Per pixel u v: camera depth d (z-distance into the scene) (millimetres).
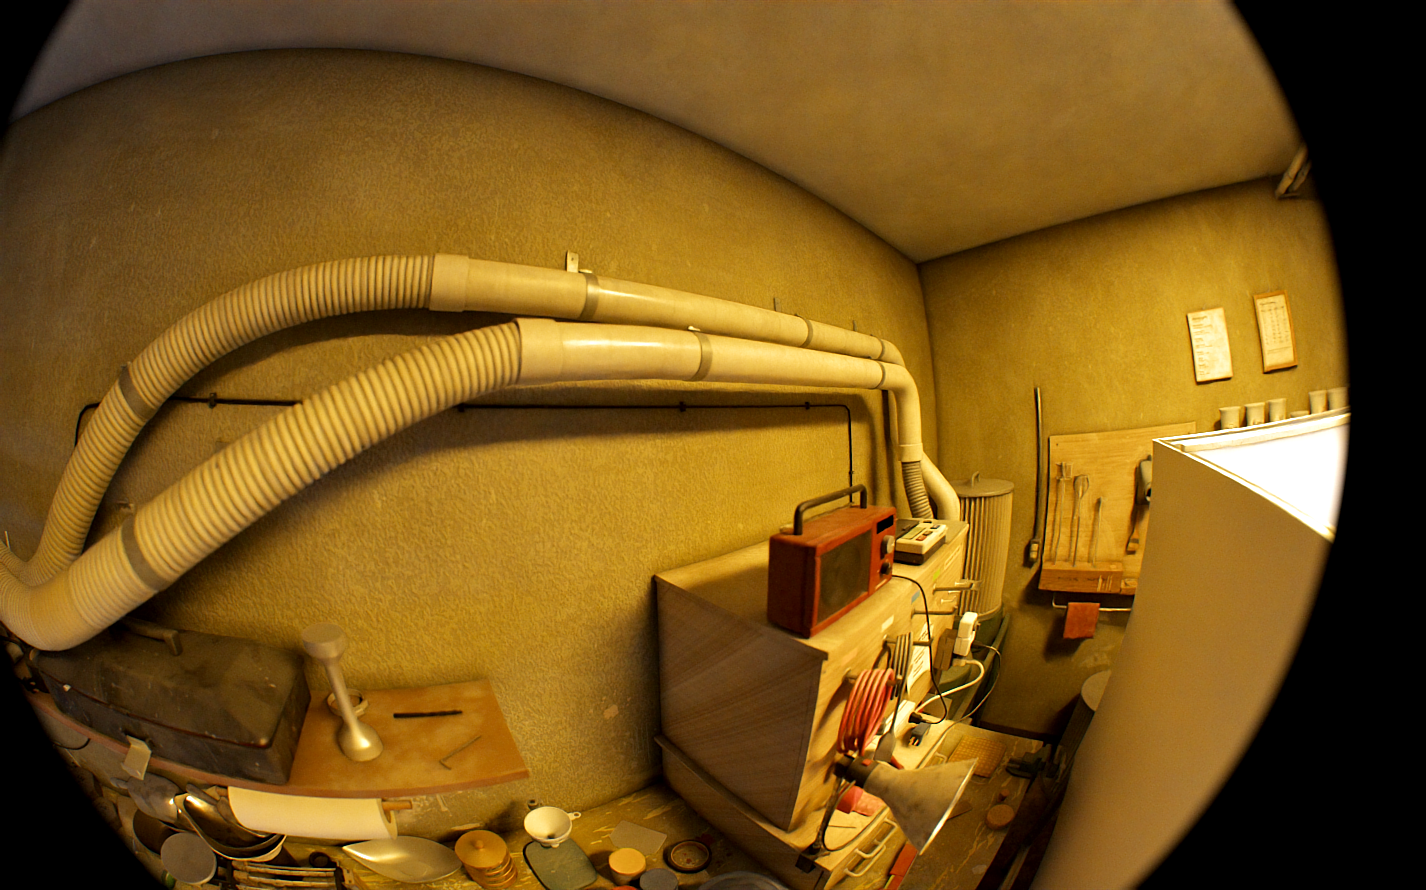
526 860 403
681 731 663
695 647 649
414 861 307
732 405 922
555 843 377
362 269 452
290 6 305
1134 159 509
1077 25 254
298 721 276
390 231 564
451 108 626
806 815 404
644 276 837
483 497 617
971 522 1227
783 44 638
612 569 727
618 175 829
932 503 1652
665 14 577
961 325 1625
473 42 591
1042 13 291
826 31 578
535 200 717
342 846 263
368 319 540
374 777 253
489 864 322
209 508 206
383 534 518
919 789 225
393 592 510
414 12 464
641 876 352
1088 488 997
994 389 1472
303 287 398
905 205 1271
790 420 1047
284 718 243
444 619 547
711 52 683
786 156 1071
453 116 629
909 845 315
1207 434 286
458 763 329
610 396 766
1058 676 875
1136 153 480
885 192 1205
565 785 586
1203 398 495
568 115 773
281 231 451
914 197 1203
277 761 177
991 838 222
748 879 317
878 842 342
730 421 925
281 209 448
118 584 99
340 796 203
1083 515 999
